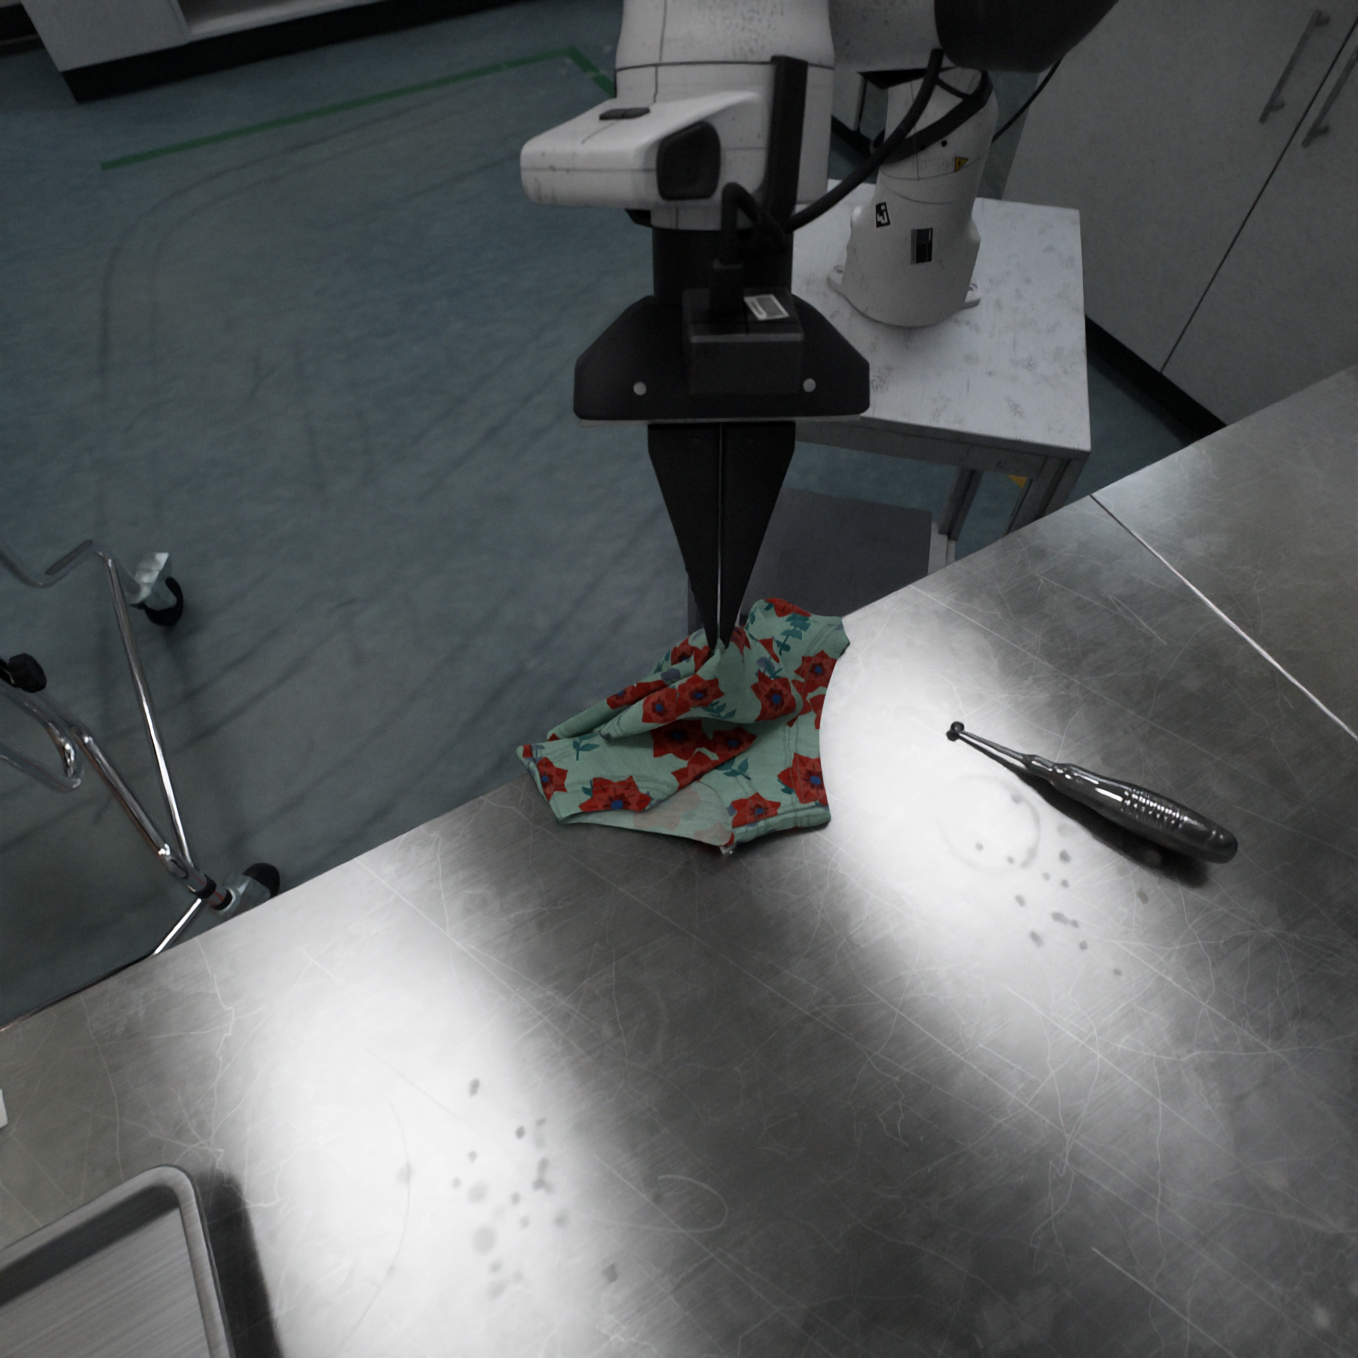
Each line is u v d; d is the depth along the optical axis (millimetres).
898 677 615
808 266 1096
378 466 1971
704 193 319
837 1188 448
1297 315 1666
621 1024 491
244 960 509
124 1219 427
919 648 628
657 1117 466
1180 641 632
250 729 1609
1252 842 549
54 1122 464
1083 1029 490
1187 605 650
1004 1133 462
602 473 1961
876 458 1989
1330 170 1519
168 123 2788
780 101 317
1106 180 1899
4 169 2637
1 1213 442
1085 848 547
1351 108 1455
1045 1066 479
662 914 525
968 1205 444
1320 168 1531
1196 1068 479
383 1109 467
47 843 1489
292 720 1620
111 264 2381
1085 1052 483
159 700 1642
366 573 1806
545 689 1657
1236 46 1568
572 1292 424
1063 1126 464
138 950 1393
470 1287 425
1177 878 537
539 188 326
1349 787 570
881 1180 450
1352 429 752
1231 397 1853
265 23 2920
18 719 1619
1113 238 1942
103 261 2389
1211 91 1636
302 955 511
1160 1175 451
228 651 1702
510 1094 472
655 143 298
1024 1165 454
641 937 517
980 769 577
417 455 1990
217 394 2100
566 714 1628
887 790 569
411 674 1674
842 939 517
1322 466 728
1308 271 1617
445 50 3067
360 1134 461
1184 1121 465
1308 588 659
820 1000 498
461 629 1731
